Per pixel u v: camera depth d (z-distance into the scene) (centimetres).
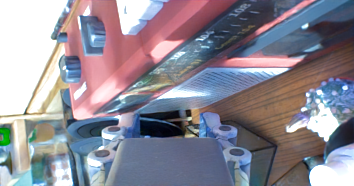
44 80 77.2
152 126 45.8
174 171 8.1
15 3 45.8
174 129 47.4
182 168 8.2
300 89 33.9
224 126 19.9
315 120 25.3
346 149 17.4
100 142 43.8
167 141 9.8
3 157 118.9
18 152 95.4
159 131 48.4
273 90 36.8
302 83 33.6
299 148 34.4
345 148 17.4
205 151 9.1
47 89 82.6
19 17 49.3
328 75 31.2
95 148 47.4
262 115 38.4
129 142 9.7
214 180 7.7
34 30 53.8
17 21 50.2
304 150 33.9
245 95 40.6
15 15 48.6
